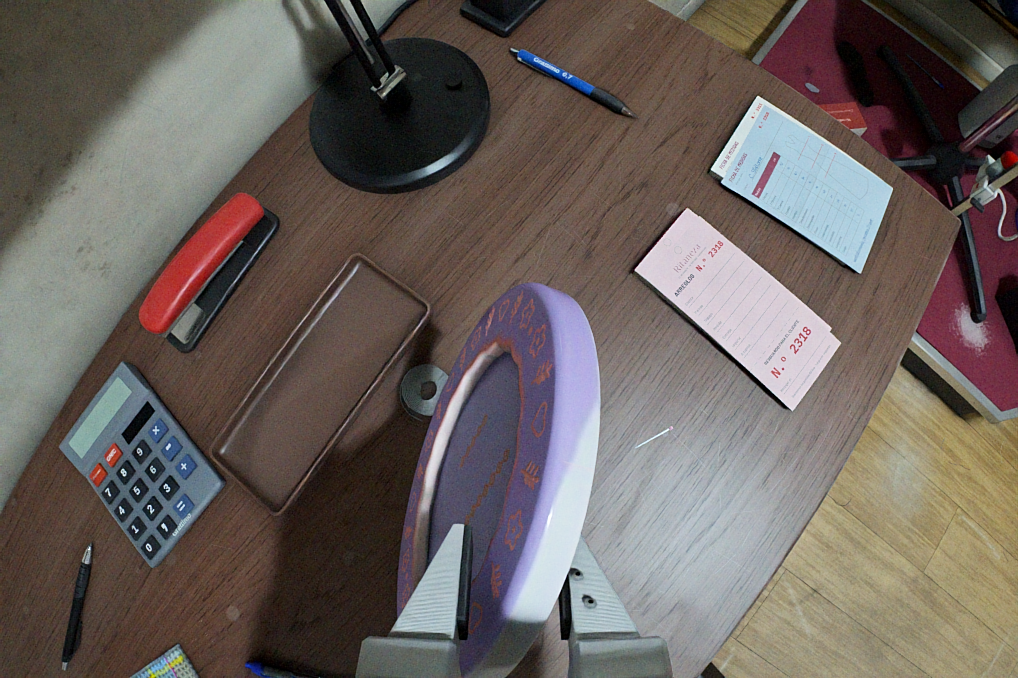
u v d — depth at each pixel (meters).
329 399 0.437
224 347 0.452
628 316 0.444
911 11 1.365
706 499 0.413
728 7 1.398
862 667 1.035
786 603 1.080
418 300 0.445
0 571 0.415
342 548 0.415
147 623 0.404
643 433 0.425
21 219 0.313
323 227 0.470
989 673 0.999
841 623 1.061
